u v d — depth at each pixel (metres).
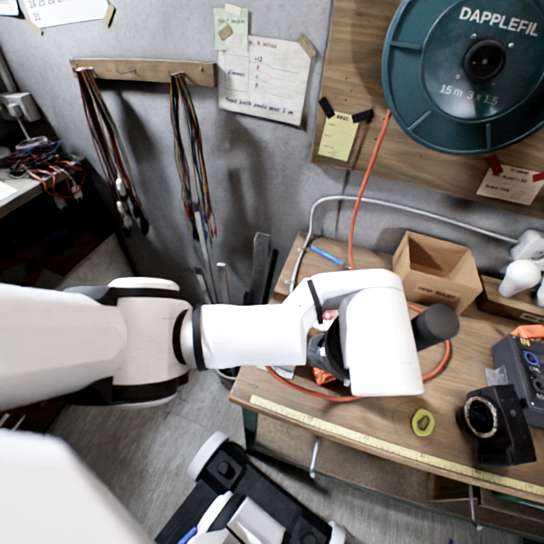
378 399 0.473
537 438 0.421
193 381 1.292
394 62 0.350
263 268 0.587
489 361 0.530
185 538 0.343
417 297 0.619
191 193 0.857
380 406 0.464
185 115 0.675
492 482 0.377
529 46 0.280
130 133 0.769
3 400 0.144
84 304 0.216
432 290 0.589
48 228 1.138
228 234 0.930
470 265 0.613
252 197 0.788
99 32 0.583
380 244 0.749
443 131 0.388
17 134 0.935
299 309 0.262
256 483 0.869
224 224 0.903
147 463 1.036
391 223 0.693
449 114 0.369
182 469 1.031
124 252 1.255
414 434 0.431
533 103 0.318
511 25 0.273
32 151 0.757
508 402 0.384
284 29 0.479
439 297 0.595
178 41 0.552
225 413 1.197
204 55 0.558
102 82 0.678
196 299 1.326
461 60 0.319
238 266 1.034
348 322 0.265
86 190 0.994
